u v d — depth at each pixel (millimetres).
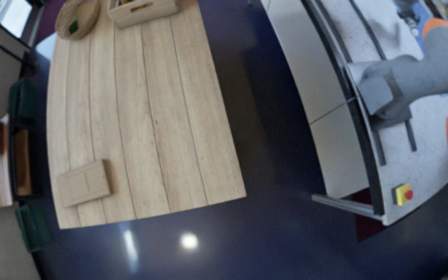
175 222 1464
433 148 665
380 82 546
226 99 1585
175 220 1466
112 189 654
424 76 387
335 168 1273
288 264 1408
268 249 1428
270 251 1426
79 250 1426
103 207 646
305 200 1474
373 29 745
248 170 1511
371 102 627
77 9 770
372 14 759
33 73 1668
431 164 655
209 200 647
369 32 732
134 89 702
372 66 651
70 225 635
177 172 660
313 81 1356
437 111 689
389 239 1404
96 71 717
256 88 1595
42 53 1710
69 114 694
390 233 1412
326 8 757
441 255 1318
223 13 1702
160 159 666
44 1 1848
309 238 1433
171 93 697
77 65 724
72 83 713
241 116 1566
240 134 1547
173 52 719
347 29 741
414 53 732
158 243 1442
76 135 682
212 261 1421
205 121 682
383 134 677
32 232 1438
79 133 683
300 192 1483
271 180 1499
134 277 1400
